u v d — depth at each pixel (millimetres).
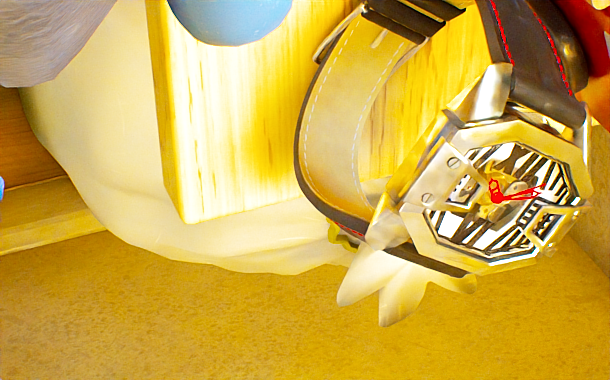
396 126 374
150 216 894
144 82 823
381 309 788
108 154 858
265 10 186
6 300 1117
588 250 1153
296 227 826
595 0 313
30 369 1045
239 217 827
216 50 335
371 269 764
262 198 370
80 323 1091
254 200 370
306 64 349
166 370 1042
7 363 1052
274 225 830
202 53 334
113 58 827
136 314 1099
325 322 1088
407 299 791
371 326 1083
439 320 1088
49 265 1156
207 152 353
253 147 358
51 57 51
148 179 847
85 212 1202
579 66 345
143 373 1040
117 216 913
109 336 1077
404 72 364
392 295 784
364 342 1067
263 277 1138
